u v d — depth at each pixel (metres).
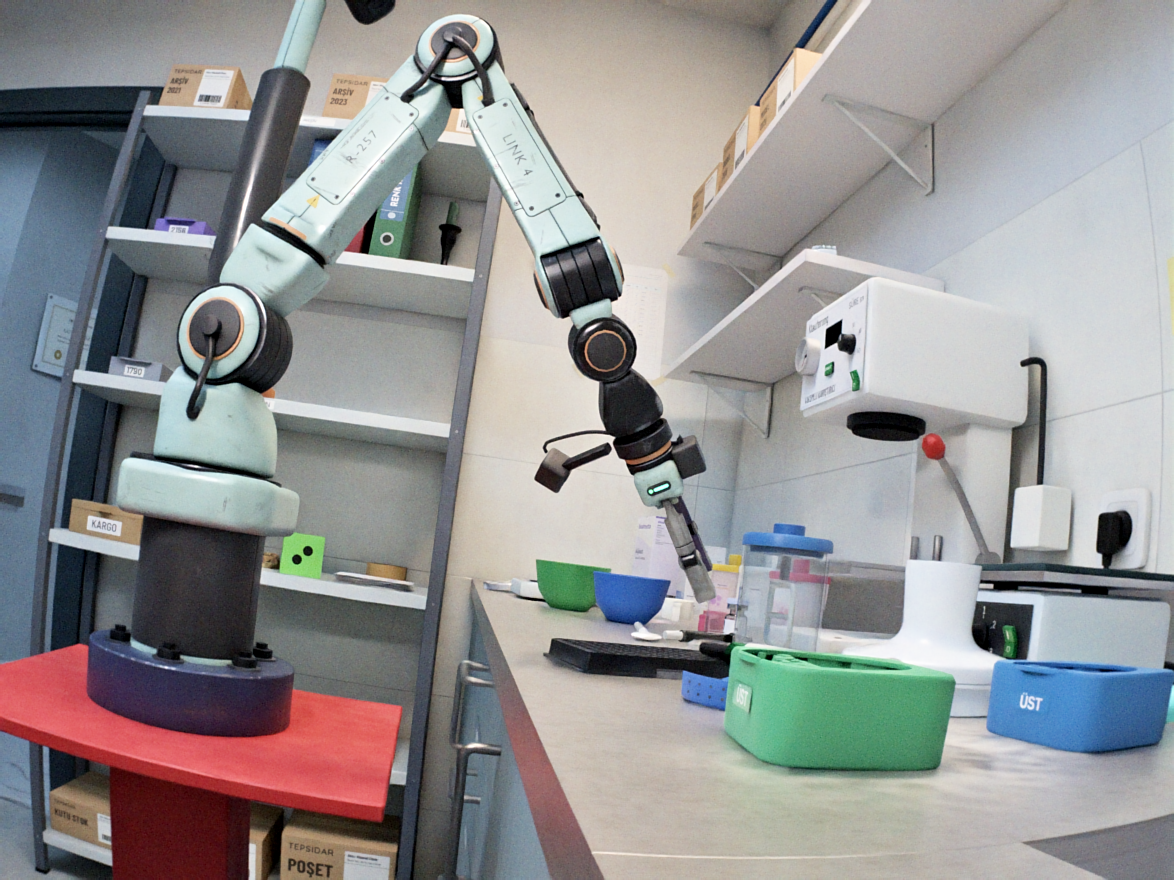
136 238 1.829
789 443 1.959
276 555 1.947
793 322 1.602
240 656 0.610
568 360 2.296
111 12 2.223
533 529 2.233
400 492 2.197
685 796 0.277
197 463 0.611
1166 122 0.770
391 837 1.890
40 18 2.184
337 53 2.307
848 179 1.676
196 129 1.948
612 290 0.649
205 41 2.256
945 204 1.340
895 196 1.540
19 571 3.471
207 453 0.610
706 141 2.428
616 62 2.420
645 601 1.158
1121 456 0.849
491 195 1.953
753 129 1.762
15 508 2.064
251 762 0.522
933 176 1.389
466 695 1.940
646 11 2.457
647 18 2.454
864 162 1.591
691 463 0.694
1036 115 1.065
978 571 0.561
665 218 2.381
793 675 0.341
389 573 2.043
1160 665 0.568
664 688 0.551
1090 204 0.938
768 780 0.310
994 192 1.183
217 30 2.265
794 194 1.791
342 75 1.979
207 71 1.933
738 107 2.457
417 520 2.195
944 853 0.218
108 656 0.559
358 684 2.125
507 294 2.294
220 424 0.616
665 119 2.418
